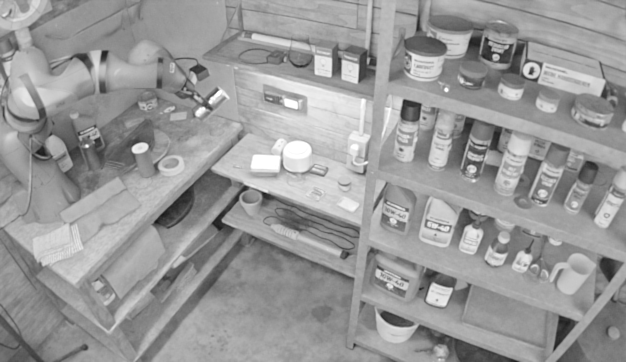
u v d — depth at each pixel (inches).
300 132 76.92
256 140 81.54
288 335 85.40
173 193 69.87
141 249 68.02
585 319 49.09
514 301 67.25
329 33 62.13
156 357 81.30
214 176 93.82
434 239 58.21
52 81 44.61
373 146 50.06
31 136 55.63
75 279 55.61
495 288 54.05
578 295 51.43
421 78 44.07
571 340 52.47
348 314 88.80
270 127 79.81
